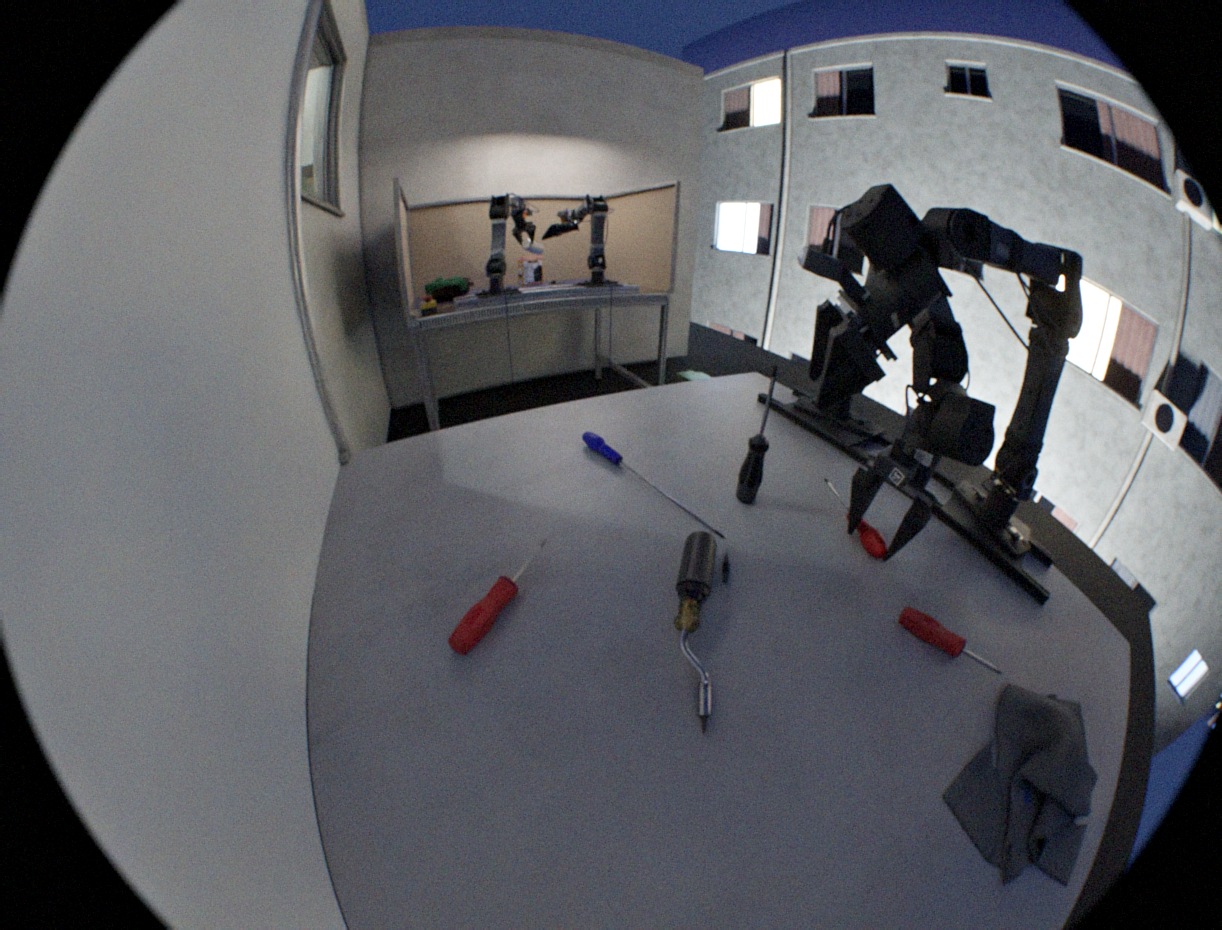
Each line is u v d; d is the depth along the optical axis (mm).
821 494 544
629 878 156
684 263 2790
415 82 1166
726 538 463
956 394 289
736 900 133
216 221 155
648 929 118
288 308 378
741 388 909
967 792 147
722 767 232
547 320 2538
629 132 1972
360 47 716
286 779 138
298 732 191
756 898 131
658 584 401
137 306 78
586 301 1595
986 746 171
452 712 262
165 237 88
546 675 305
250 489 252
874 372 307
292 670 231
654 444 656
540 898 136
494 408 2433
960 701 233
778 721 263
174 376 136
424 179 1606
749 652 326
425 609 352
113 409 68
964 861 89
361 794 176
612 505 514
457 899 123
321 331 935
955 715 223
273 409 328
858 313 292
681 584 367
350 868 114
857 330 290
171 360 130
